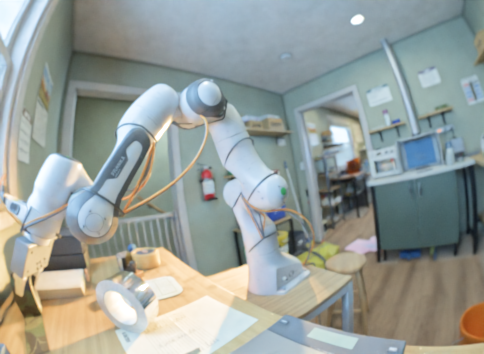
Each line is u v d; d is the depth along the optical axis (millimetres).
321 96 2830
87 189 263
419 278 1042
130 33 1382
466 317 330
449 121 1579
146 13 1235
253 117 2531
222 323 271
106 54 1524
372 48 2177
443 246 1293
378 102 2222
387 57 1957
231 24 1582
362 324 825
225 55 2033
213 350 195
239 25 1612
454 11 1323
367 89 2332
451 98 1559
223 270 1807
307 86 3010
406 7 1411
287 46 2029
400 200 1530
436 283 871
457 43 1446
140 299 233
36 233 198
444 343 351
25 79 432
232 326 261
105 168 300
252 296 491
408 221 1439
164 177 2693
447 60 1565
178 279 466
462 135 1459
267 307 424
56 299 223
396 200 1558
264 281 508
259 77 2660
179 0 1208
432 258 1210
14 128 376
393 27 1743
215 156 2170
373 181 1765
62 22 773
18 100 394
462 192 1398
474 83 1338
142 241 2184
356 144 5517
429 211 1308
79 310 222
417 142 1731
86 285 339
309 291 470
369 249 1917
